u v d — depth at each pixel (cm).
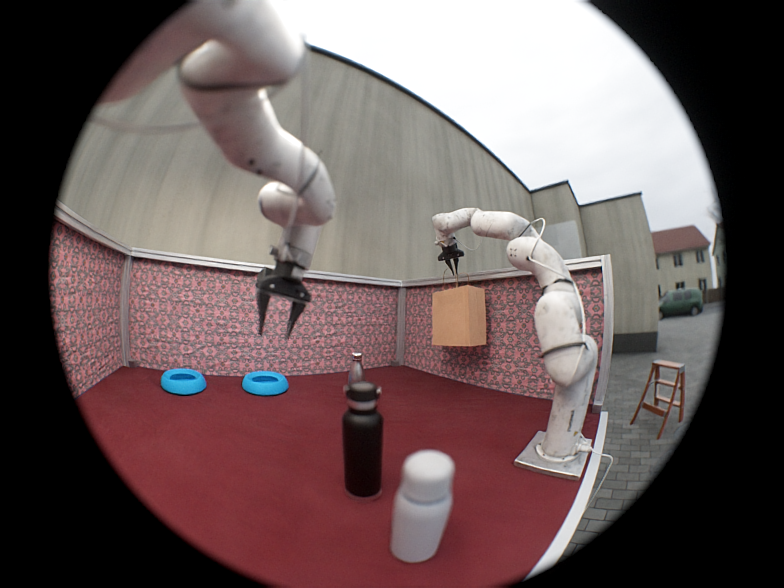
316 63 137.5
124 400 28.1
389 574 10.0
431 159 205.0
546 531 11.7
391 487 32.9
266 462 35.0
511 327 88.4
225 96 13.5
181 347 72.1
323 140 138.9
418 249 179.3
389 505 27.1
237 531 12.2
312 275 114.0
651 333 227.5
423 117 209.7
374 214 158.1
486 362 95.6
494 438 49.3
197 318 79.6
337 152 144.8
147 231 71.2
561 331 33.6
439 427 60.3
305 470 35.7
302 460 39.4
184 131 80.8
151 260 66.4
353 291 131.7
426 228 187.6
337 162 144.2
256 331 96.8
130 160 58.7
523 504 21.0
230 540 9.4
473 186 245.8
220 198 98.4
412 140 192.7
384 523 22.1
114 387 29.6
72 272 17.8
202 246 91.8
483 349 98.3
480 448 45.5
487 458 40.3
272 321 102.4
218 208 97.7
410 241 175.2
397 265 165.2
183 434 31.9
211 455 29.7
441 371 116.9
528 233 59.3
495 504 23.5
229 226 101.4
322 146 138.2
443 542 16.4
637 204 269.2
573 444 29.1
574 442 29.2
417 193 186.4
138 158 62.6
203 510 12.9
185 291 77.2
